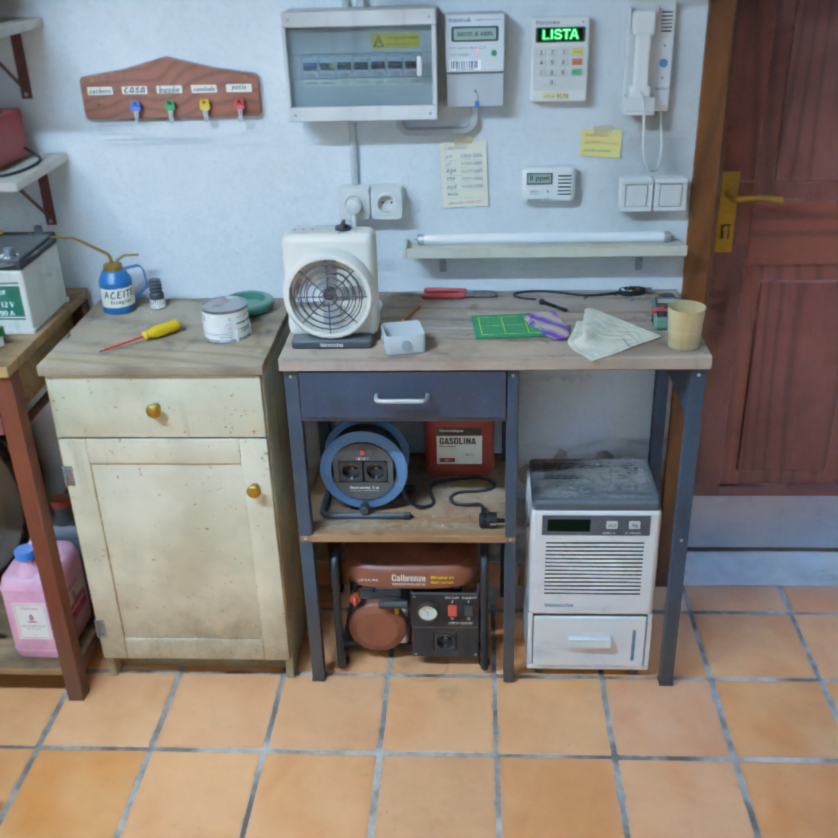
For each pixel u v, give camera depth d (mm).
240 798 2164
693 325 2039
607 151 2278
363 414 2144
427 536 2281
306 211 2377
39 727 2371
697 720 2333
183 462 2214
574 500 2253
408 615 2506
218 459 2206
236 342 2205
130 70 2237
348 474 2339
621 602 2358
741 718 2335
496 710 2382
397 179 2333
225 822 2108
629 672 2485
